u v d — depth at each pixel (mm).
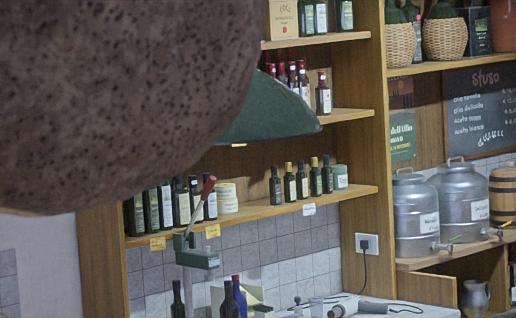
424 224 5954
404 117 6325
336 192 5780
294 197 5595
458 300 6576
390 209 5856
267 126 2572
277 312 5830
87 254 5073
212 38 611
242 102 663
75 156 581
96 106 573
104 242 4988
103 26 558
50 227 5034
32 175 577
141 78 583
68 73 558
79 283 5138
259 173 5722
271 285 5808
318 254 5992
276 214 5472
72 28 550
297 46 5831
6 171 570
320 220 5989
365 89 5855
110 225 4949
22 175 575
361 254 6000
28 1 536
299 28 5610
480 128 6693
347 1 5769
